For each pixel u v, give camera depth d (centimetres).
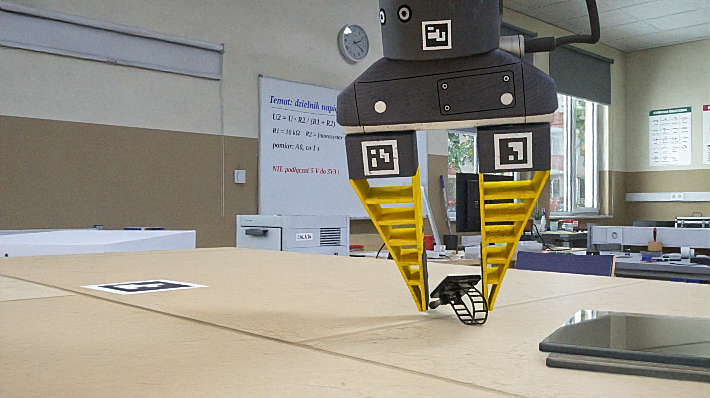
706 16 703.8
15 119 351.9
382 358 27.5
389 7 31.4
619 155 852.7
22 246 149.0
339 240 300.5
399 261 36.9
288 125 477.4
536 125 33.3
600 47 818.2
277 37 472.8
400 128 34.7
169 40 409.2
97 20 377.7
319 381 23.8
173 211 415.4
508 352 28.7
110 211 387.4
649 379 24.2
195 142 426.5
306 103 489.1
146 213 402.9
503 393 22.3
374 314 38.9
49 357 27.5
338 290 50.2
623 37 790.9
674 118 823.1
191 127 424.6
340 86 514.9
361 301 44.3
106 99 386.2
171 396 21.9
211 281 56.1
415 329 34.1
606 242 375.0
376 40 543.1
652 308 41.5
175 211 416.3
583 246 661.6
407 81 32.8
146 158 403.1
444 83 32.6
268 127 465.0
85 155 377.5
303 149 486.8
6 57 349.1
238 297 46.1
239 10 450.6
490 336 32.3
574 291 49.9
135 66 396.8
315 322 36.1
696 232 340.9
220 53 438.2
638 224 802.0
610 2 656.9
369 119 33.9
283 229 280.7
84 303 43.0
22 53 354.6
